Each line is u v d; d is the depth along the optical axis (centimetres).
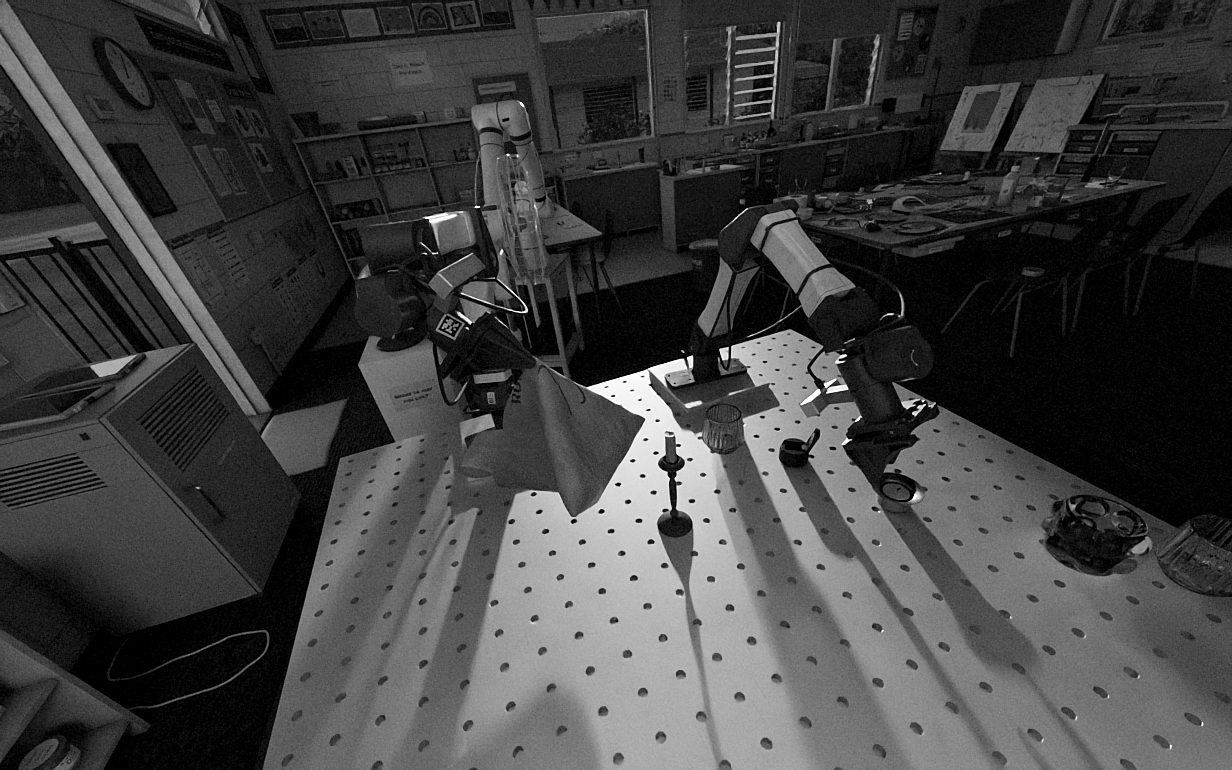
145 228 227.6
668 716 51.5
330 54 453.8
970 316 294.2
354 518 84.7
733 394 103.8
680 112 579.9
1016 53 607.4
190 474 139.3
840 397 70.9
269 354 303.4
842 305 64.8
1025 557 63.1
